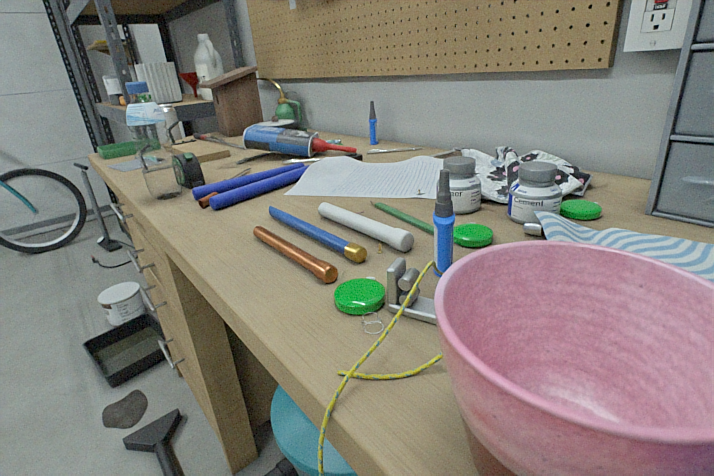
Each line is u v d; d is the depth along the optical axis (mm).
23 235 3144
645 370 217
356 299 359
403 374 283
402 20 885
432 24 827
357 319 353
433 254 453
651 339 215
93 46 2798
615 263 227
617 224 485
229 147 1170
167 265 904
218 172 897
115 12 1928
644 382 217
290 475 852
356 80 1107
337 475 774
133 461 1244
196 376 1118
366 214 586
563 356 251
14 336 1920
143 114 669
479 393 158
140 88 667
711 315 187
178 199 731
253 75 1317
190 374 1223
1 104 2873
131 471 1213
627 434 123
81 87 3128
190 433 1323
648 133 611
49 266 2626
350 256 445
